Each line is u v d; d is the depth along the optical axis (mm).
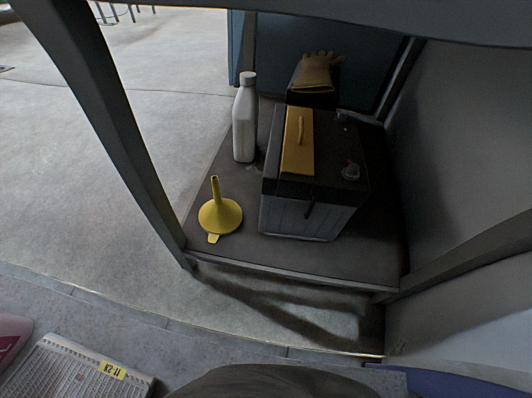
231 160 666
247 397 84
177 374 334
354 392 269
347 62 791
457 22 101
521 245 244
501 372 253
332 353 515
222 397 83
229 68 913
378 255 520
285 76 898
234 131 574
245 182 622
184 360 348
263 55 837
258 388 107
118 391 290
